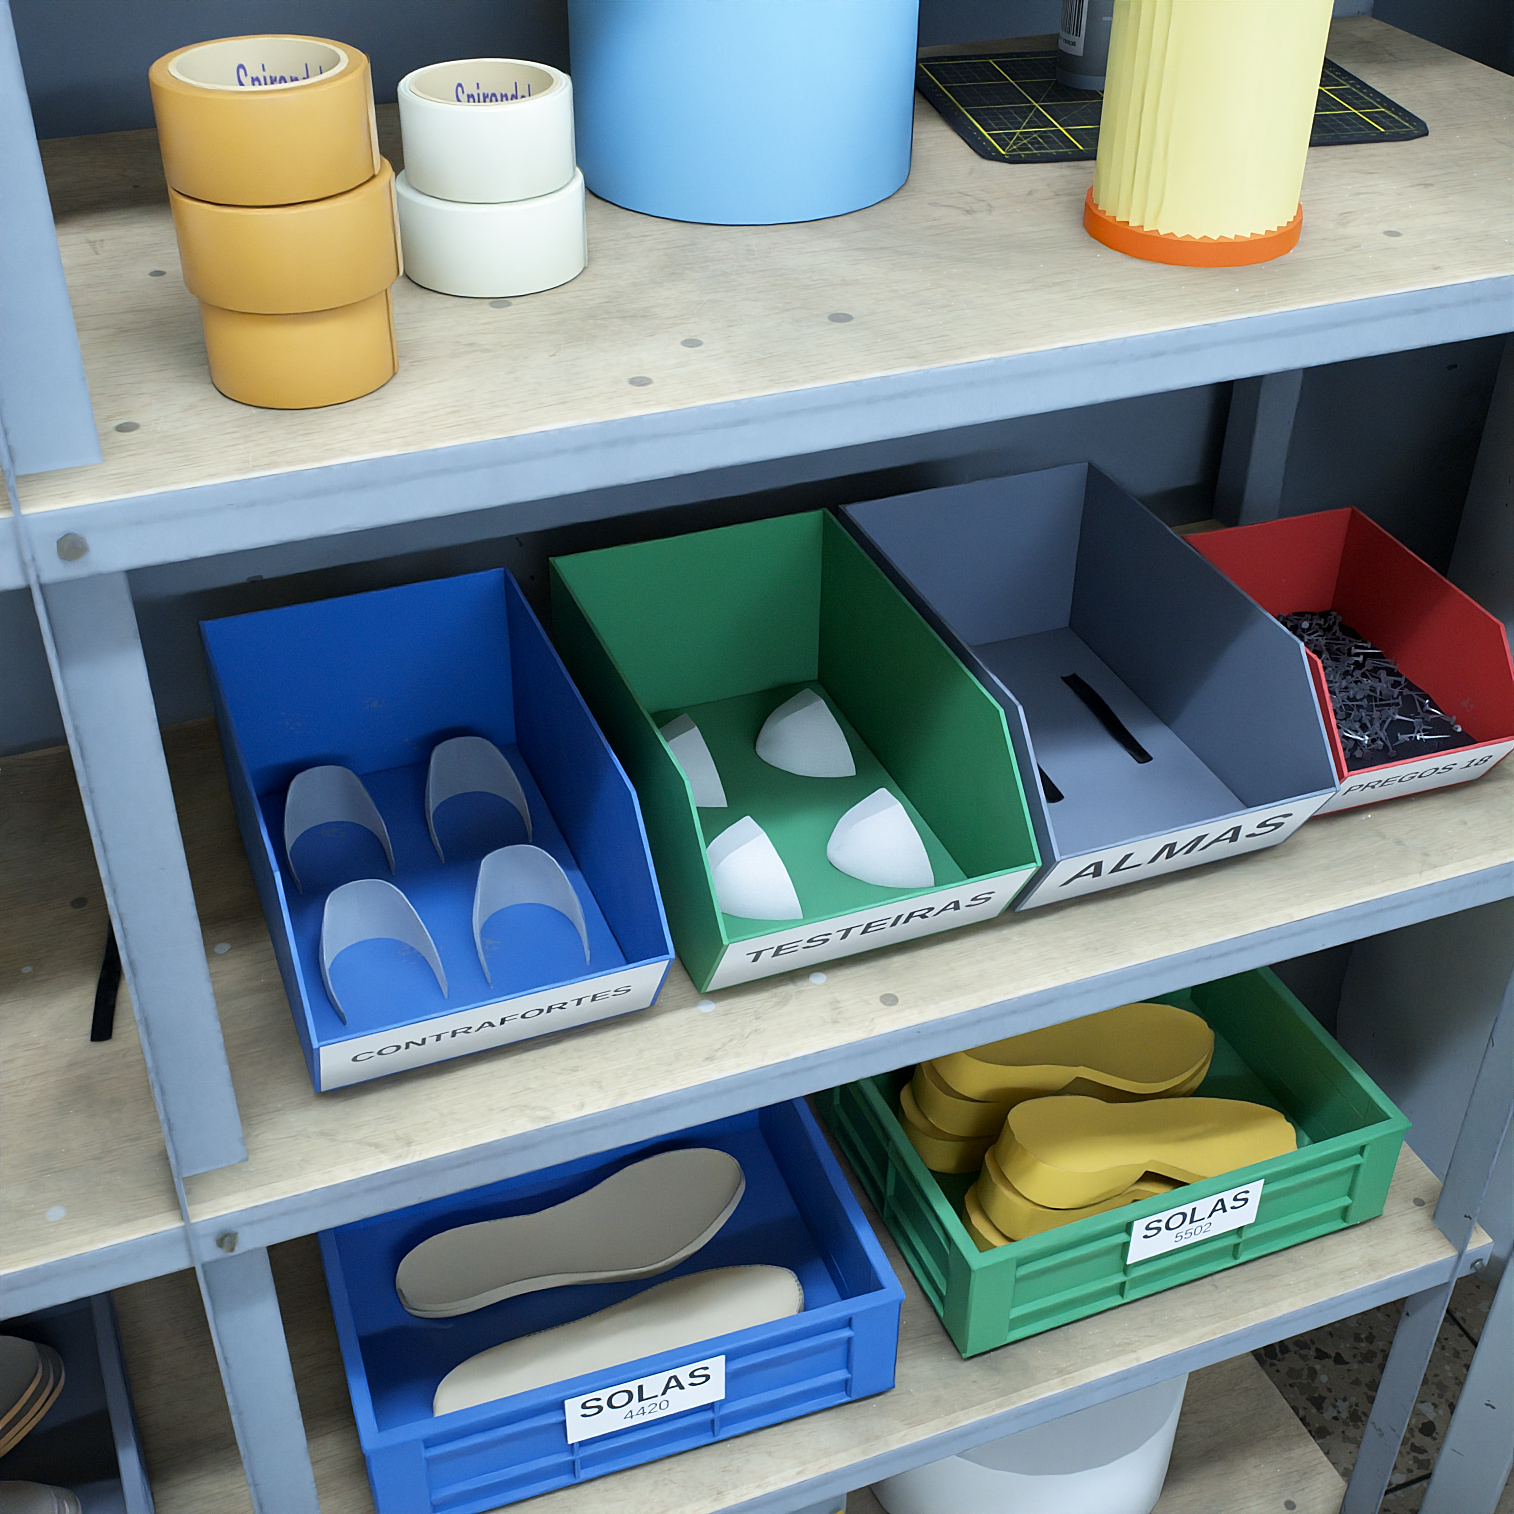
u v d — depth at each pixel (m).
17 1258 1.038
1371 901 1.296
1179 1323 1.547
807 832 1.333
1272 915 1.279
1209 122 0.999
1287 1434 1.972
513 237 0.975
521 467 0.879
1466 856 1.332
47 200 0.773
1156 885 1.303
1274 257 1.047
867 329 0.965
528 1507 1.408
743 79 1.032
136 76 1.233
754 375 0.919
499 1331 1.517
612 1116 1.137
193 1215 1.063
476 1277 1.534
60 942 1.246
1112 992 1.247
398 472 0.858
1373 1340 2.212
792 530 1.406
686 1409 1.420
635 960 1.204
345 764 1.374
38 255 0.783
